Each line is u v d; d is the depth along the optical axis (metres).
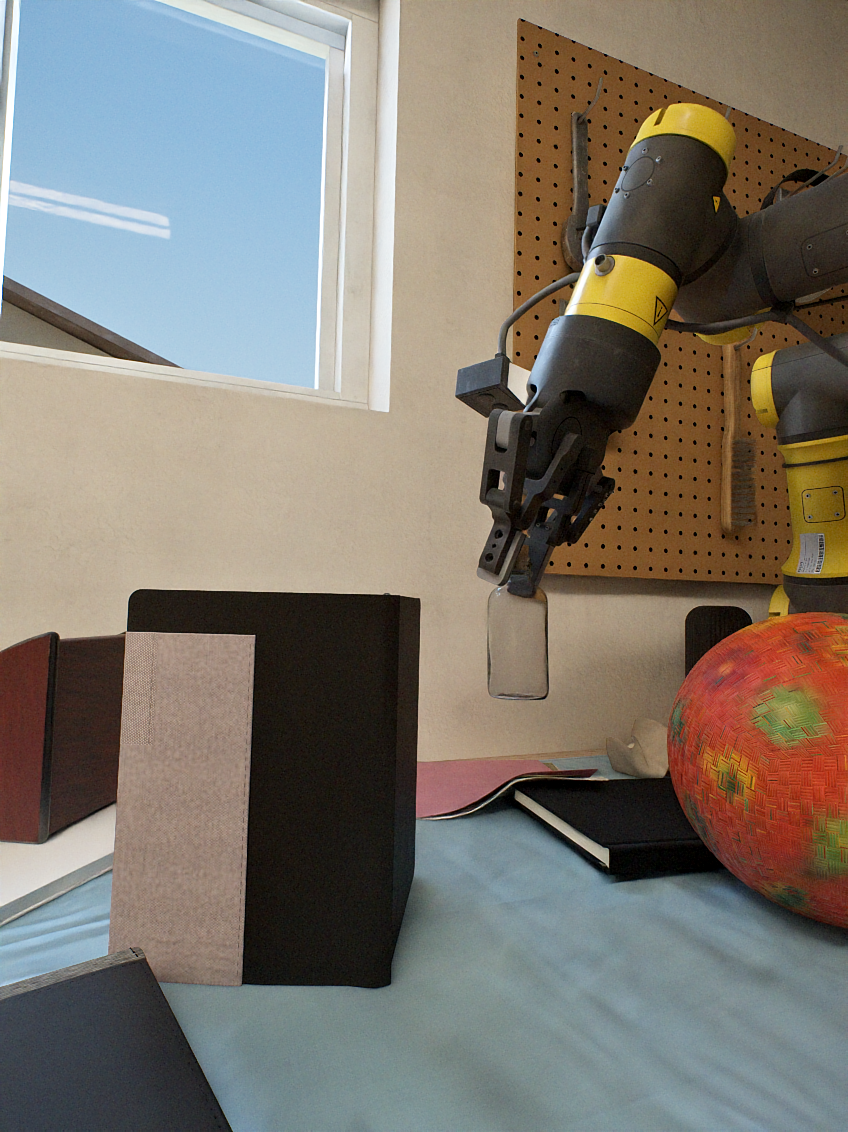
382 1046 0.240
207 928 0.277
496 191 0.763
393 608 0.287
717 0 0.918
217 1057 0.232
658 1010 0.265
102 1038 0.208
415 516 0.703
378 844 0.279
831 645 0.321
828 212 0.363
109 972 0.245
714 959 0.306
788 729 0.305
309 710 0.282
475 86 0.759
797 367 0.555
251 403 0.642
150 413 0.606
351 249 0.785
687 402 0.828
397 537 0.694
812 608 0.583
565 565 0.745
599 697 0.783
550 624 0.761
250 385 0.731
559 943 0.317
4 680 0.407
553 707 0.757
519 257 0.742
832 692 0.303
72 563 0.575
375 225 0.787
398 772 0.309
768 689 0.321
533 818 0.505
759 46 0.946
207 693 0.283
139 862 0.280
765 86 0.947
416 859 0.418
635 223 0.362
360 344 0.784
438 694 0.703
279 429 0.651
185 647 0.285
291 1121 0.204
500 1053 0.238
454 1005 0.266
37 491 0.568
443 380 0.724
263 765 0.281
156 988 0.237
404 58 0.725
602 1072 0.229
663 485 0.806
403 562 0.695
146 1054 0.201
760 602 0.892
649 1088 0.222
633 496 0.788
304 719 0.282
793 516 0.598
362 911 0.277
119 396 0.597
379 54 0.805
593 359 0.360
